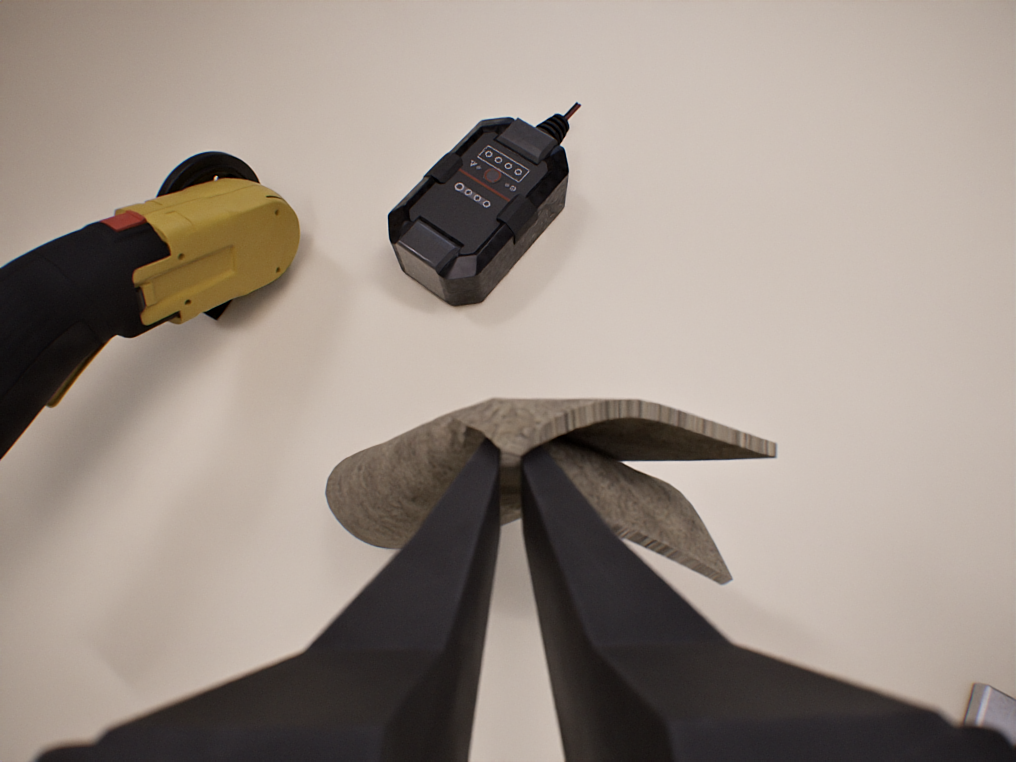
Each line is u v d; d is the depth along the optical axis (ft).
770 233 1.119
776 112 1.226
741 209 1.140
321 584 0.912
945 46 1.285
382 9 1.372
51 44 1.369
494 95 1.263
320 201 1.175
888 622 0.869
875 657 0.852
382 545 0.820
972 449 0.958
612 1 1.360
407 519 0.615
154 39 1.361
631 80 1.268
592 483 0.445
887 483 0.943
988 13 1.321
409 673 0.169
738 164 1.180
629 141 1.208
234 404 1.024
